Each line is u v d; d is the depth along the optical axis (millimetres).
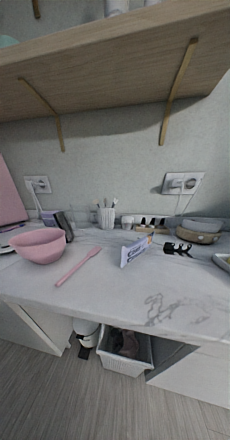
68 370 642
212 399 440
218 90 296
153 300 159
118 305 151
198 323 131
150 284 187
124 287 180
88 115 372
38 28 299
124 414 515
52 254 218
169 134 358
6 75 257
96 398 555
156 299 160
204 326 128
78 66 237
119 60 226
